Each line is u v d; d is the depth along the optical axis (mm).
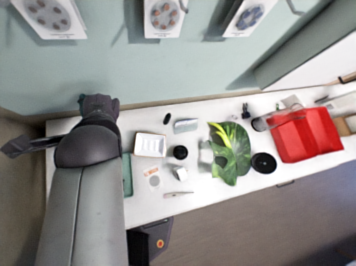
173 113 648
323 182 1737
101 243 106
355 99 694
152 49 291
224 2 227
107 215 121
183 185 574
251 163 632
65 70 298
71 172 138
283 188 1622
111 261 104
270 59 402
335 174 1799
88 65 297
